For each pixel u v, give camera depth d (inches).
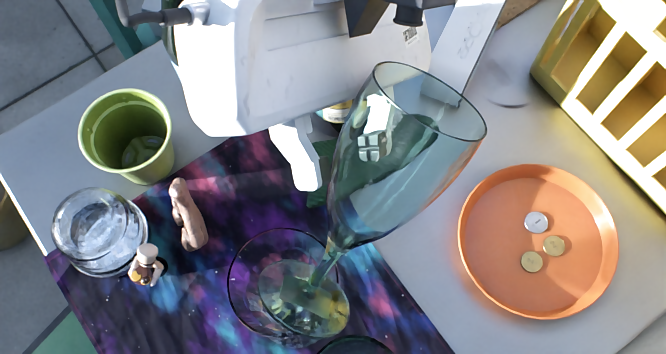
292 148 14.89
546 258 27.71
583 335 26.83
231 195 28.78
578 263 27.64
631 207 28.59
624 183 28.95
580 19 25.20
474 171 29.16
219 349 26.65
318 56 14.52
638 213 28.50
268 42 13.41
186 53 13.12
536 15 31.75
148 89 30.53
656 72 28.93
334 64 14.97
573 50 30.85
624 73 30.45
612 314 27.10
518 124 29.89
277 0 13.05
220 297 27.34
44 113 30.15
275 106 13.45
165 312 27.14
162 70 30.85
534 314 26.43
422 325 26.94
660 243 28.07
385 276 27.60
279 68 13.54
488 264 27.64
